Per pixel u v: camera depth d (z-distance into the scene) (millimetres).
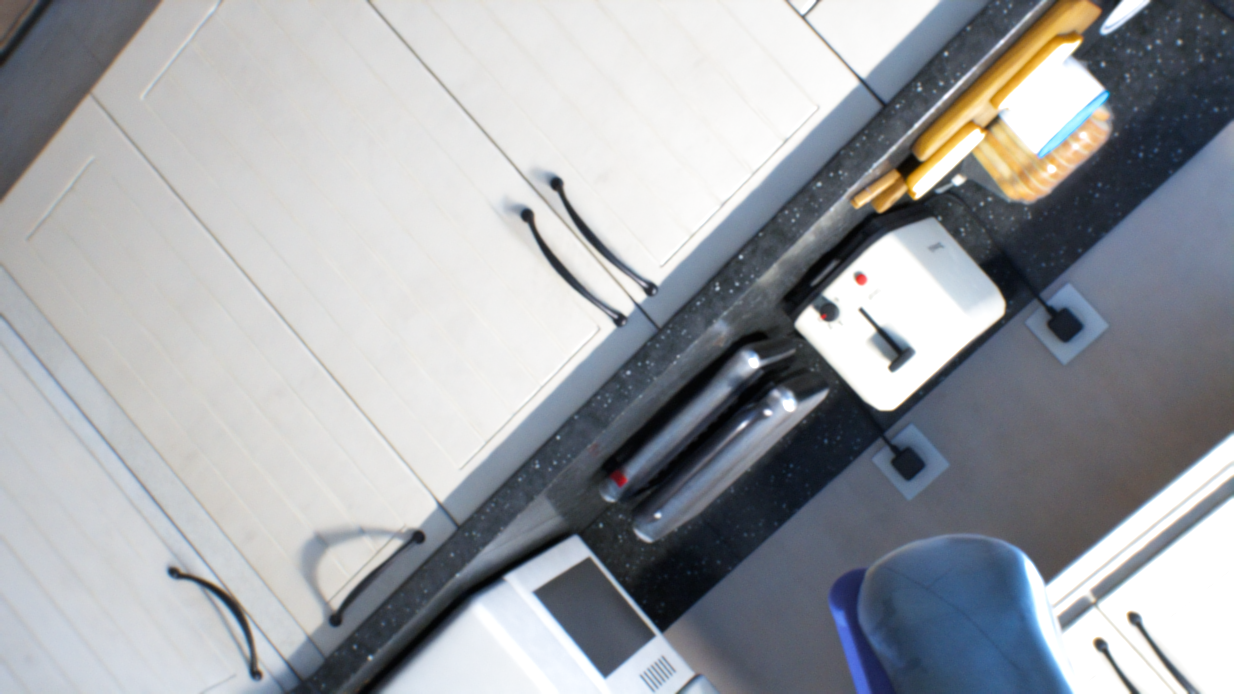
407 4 1765
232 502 1913
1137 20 2068
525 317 1759
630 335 1720
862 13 1599
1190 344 2104
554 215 1736
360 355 1834
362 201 1811
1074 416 2163
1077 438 2165
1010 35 1536
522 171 1742
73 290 1956
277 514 1894
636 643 2140
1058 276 2136
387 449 1836
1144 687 1802
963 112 1611
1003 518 2211
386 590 1856
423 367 1809
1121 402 2141
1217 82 2044
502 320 1769
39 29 2014
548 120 1725
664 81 1676
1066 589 1841
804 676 2334
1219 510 1754
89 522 1841
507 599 1987
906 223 1911
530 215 1737
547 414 1763
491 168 1753
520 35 1725
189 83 1869
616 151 1704
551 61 1716
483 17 1737
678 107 1674
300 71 1819
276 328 1867
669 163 1684
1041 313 2155
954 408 2217
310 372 1858
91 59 1995
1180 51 2055
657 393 1777
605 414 1718
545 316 1751
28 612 1678
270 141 1842
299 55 1817
